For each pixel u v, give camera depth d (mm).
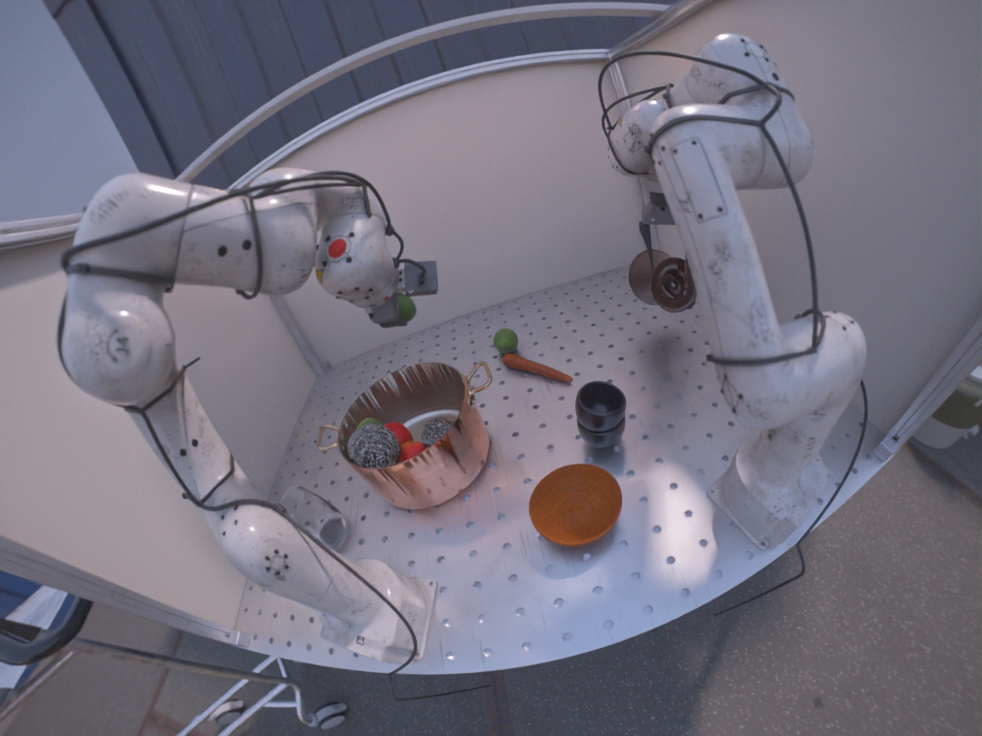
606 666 588
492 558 382
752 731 284
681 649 544
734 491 291
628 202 839
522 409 600
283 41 456
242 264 172
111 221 76
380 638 246
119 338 88
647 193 802
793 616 447
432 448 413
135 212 86
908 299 176
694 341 592
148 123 433
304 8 402
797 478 224
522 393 635
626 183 802
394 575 316
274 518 202
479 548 399
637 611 262
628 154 324
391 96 558
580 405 428
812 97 191
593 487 404
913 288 166
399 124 632
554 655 249
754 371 159
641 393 536
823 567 495
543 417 568
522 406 606
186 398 206
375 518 482
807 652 356
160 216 101
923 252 143
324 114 643
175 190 107
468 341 859
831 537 543
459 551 402
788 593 506
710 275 177
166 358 122
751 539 262
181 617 216
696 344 583
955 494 348
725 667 441
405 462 400
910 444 546
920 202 129
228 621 300
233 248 158
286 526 208
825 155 221
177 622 206
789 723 259
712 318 190
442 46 587
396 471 406
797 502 215
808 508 203
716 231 157
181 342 429
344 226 265
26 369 130
